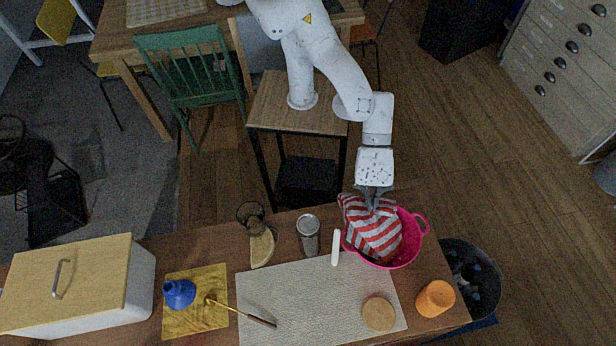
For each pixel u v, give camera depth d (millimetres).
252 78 1826
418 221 995
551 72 2068
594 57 1778
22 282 759
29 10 2891
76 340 835
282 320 845
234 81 1765
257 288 892
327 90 1312
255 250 929
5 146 1988
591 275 1641
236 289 892
